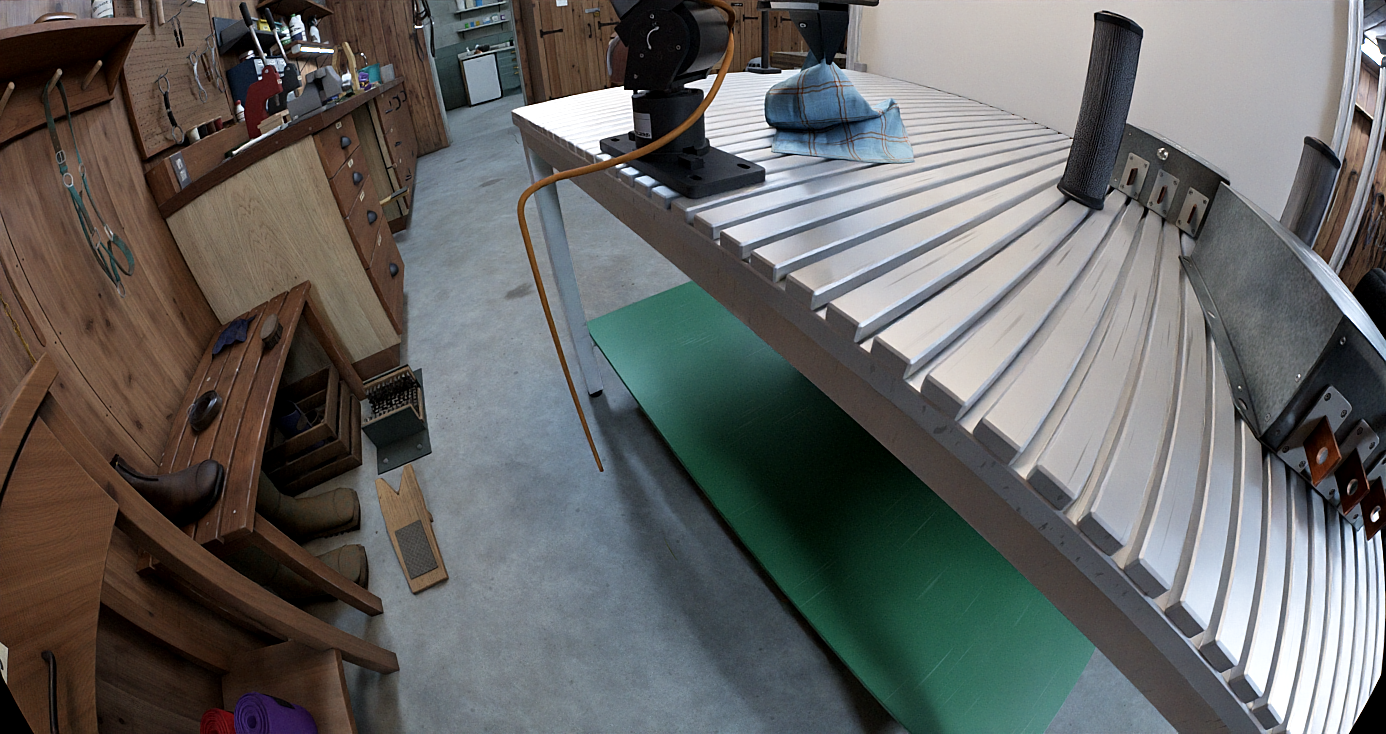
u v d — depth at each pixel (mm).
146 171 480
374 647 570
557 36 3378
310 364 1121
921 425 180
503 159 3181
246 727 217
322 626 459
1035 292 212
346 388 1113
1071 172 334
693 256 337
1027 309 200
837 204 300
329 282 1046
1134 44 206
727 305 320
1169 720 58
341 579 611
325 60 2346
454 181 2888
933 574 566
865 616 533
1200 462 113
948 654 460
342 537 828
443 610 728
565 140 483
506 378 1280
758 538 653
